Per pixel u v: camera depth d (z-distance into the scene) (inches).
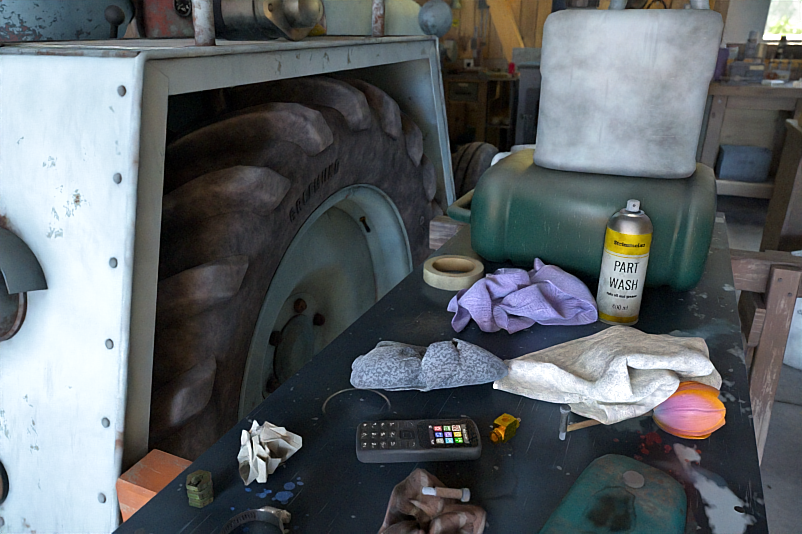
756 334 48.20
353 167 43.91
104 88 24.43
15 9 45.20
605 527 19.12
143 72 23.64
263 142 35.54
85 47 30.33
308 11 39.11
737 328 35.55
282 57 32.47
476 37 191.63
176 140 33.85
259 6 37.39
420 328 35.58
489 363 29.10
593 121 39.44
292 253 45.07
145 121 24.35
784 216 115.11
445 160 61.09
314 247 47.91
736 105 160.79
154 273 26.08
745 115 178.09
